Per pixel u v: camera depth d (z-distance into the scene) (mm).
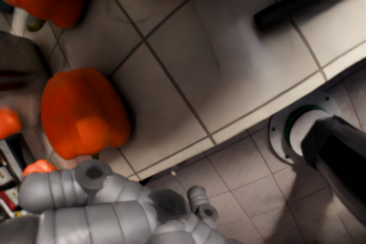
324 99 722
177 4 121
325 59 95
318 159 681
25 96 162
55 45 184
